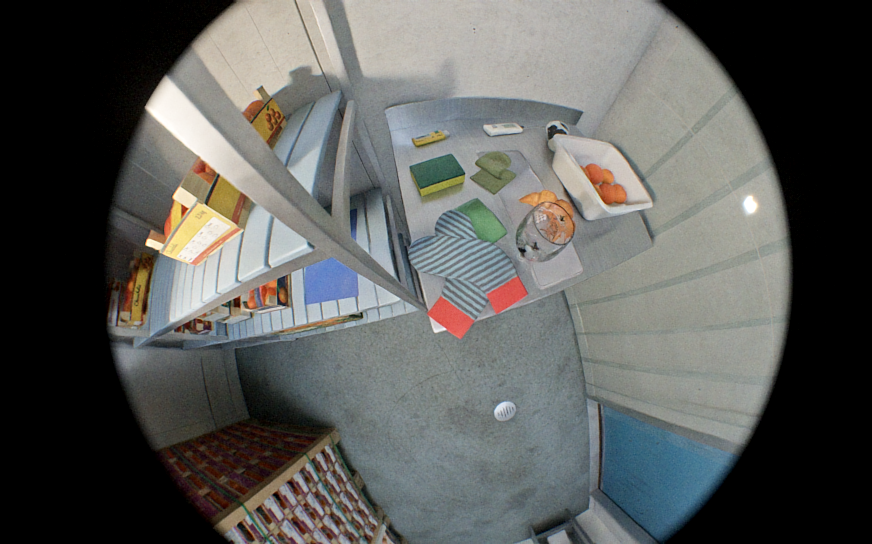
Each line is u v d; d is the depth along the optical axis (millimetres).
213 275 140
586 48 184
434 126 442
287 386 969
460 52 250
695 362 245
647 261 500
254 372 963
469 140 424
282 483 282
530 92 381
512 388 1029
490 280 315
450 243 327
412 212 361
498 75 325
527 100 394
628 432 588
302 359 1041
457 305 313
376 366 1060
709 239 200
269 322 520
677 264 351
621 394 655
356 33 146
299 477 388
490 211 347
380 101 347
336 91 256
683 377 287
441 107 398
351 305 549
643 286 539
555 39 185
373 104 349
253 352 1012
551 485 752
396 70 271
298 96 227
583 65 245
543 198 328
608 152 367
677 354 341
